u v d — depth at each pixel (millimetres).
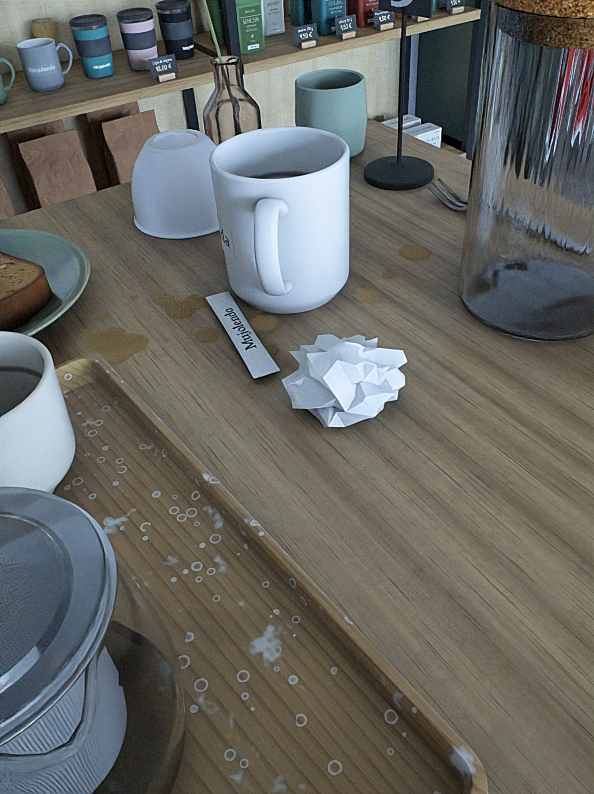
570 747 239
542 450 345
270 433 366
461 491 328
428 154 630
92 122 1765
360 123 614
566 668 261
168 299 470
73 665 168
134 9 1625
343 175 405
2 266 463
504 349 408
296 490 335
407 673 263
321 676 256
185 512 319
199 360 417
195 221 529
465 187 574
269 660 262
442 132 2356
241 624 274
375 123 696
